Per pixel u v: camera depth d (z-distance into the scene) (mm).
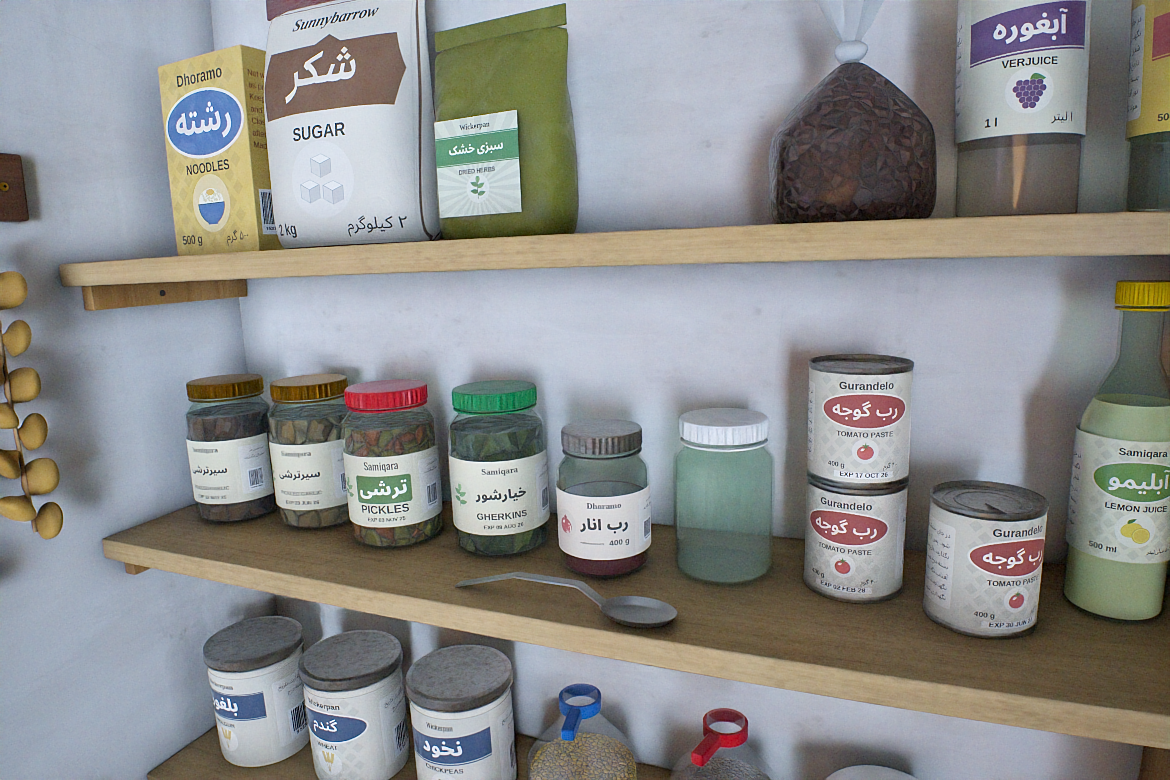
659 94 658
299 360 875
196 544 715
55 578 695
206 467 756
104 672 743
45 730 686
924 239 401
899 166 472
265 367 898
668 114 658
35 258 668
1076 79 445
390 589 604
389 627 897
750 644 499
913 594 559
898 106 477
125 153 748
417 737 724
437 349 797
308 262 567
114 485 751
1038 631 494
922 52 572
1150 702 408
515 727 851
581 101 687
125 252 753
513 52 578
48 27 666
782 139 503
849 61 505
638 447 611
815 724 709
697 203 663
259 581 654
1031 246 382
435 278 782
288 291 863
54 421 691
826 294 635
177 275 625
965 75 477
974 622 491
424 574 632
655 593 581
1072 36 439
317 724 752
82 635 721
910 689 448
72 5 685
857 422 527
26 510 613
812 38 601
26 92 652
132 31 746
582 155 696
